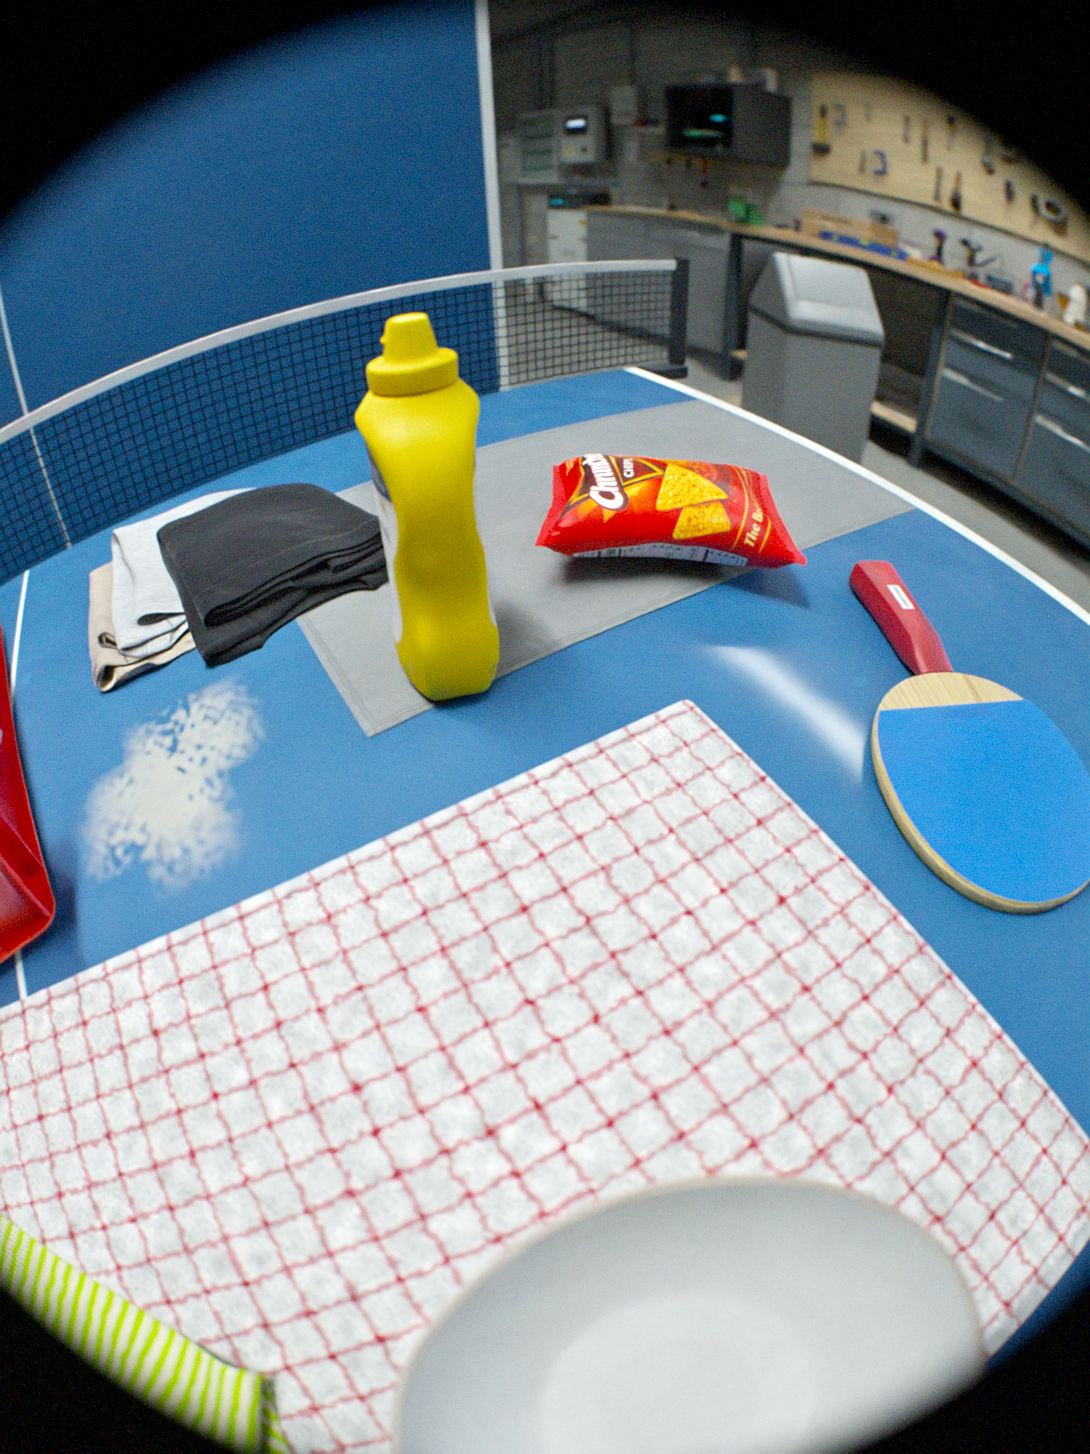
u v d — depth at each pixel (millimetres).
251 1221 184
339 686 376
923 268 1820
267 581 417
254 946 263
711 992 249
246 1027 238
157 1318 148
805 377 1804
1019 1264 150
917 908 271
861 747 338
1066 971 239
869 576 408
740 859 290
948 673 359
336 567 434
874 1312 134
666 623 409
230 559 423
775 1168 199
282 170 623
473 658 342
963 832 284
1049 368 1645
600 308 3766
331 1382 143
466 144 724
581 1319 156
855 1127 205
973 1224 168
